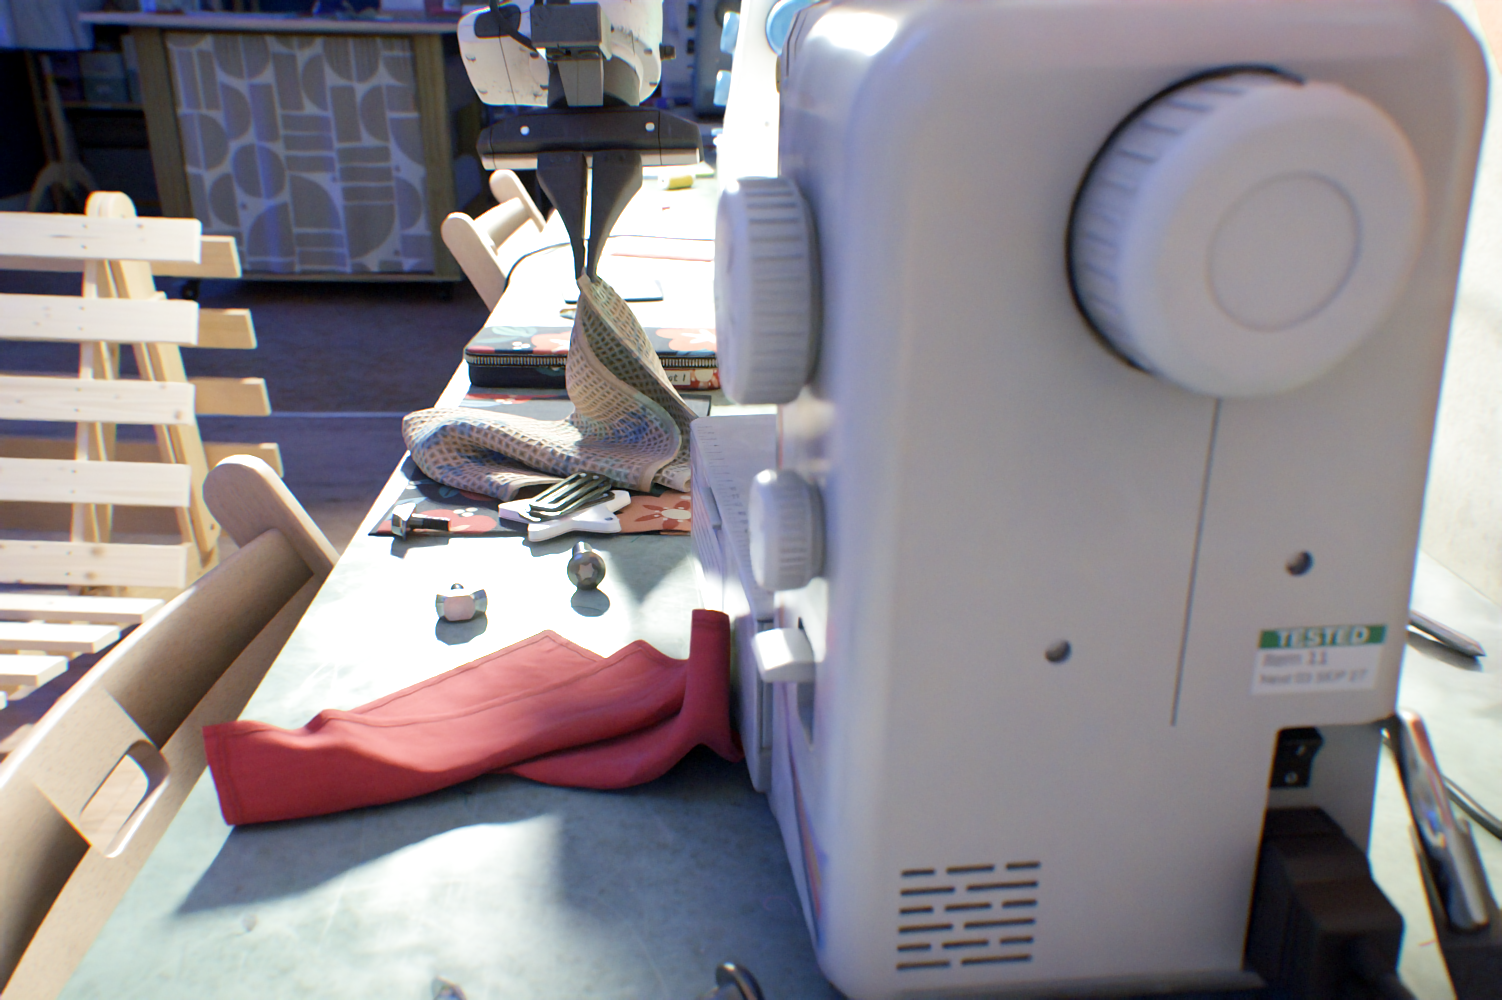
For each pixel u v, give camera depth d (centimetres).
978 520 33.7
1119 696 36.1
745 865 47.9
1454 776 53.9
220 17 439.2
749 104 172.0
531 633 65.2
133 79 623.5
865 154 30.8
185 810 51.4
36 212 629.0
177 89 447.7
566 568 69.5
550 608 67.8
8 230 215.4
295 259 468.3
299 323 446.1
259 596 74.7
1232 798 37.7
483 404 100.4
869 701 35.5
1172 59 30.2
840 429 33.7
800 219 34.5
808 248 34.2
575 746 54.8
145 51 442.5
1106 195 30.0
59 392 213.7
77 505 214.5
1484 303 77.4
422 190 460.0
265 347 416.1
